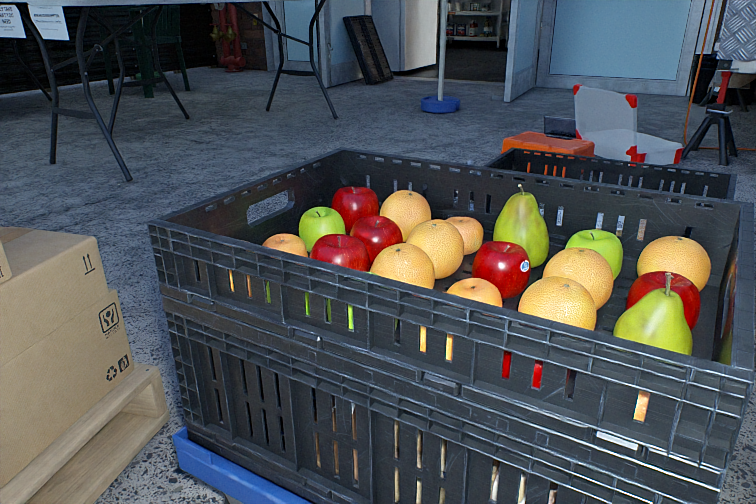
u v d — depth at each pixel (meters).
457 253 0.705
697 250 0.645
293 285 0.551
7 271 0.744
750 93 3.748
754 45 2.345
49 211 2.109
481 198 0.823
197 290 0.643
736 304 0.450
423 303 0.484
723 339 0.479
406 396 0.524
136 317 1.400
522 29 4.051
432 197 0.865
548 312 0.548
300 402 0.625
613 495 0.445
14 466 0.780
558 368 0.442
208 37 5.785
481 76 5.303
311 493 0.659
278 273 0.569
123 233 1.901
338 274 0.513
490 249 0.675
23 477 0.783
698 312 0.585
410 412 0.528
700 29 3.965
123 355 0.970
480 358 0.477
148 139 3.156
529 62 4.429
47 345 0.812
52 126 2.577
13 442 0.774
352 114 3.726
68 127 3.479
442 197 0.856
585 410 0.443
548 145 2.373
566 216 0.768
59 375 0.839
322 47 4.651
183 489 0.909
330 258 0.671
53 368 0.827
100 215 2.062
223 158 2.762
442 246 0.695
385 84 4.936
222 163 2.680
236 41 5.771
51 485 0.895
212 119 3.644
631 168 1.532
